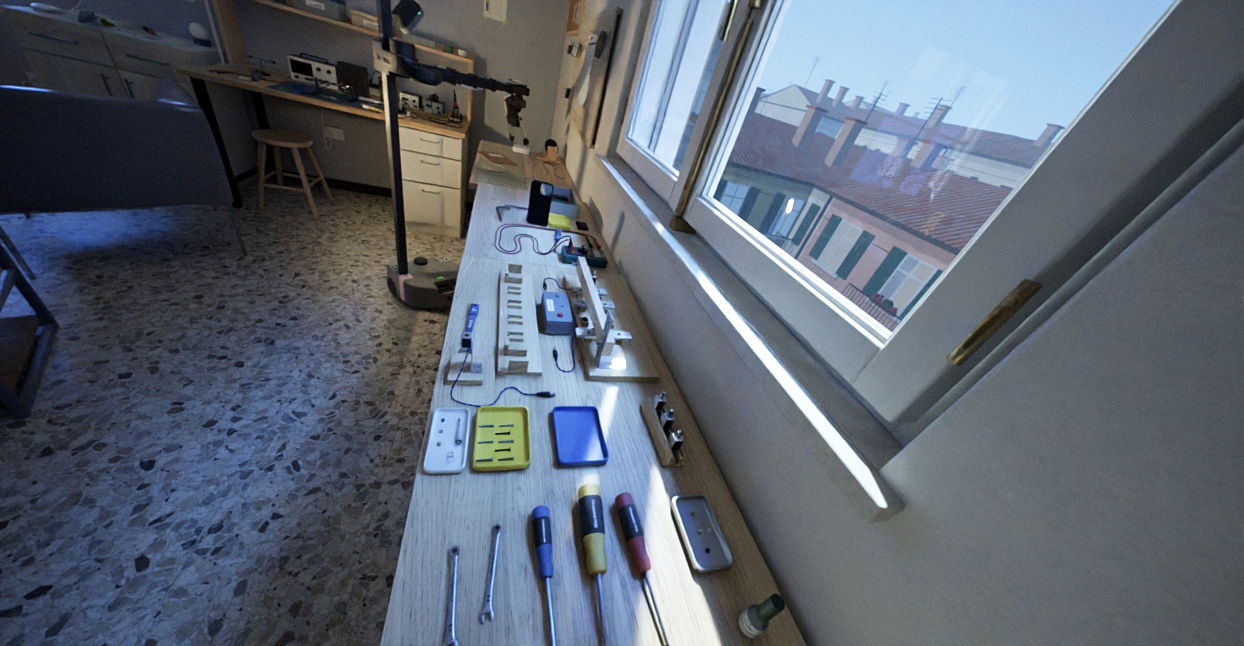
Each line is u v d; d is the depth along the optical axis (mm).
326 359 1574
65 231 1791
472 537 440
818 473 457
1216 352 214
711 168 803
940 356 367
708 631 424
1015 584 286
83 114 1393
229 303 1688
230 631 870
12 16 1836
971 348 340
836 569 426
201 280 1759
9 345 1215
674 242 828
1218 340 214
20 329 1268
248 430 1253
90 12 1954
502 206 1370
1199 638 213
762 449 549
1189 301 223
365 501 1168
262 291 1804
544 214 1325
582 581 432
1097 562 249
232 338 1538
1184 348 224
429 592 387
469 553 426
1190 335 222
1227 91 232
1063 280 315
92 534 944
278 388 1407
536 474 527
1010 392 296
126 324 1463
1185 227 227
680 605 438
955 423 329
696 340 741
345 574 1009
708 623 430
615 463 576
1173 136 249
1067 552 262
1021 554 284
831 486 439
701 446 650
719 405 655
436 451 513
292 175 2570
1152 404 233
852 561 408
